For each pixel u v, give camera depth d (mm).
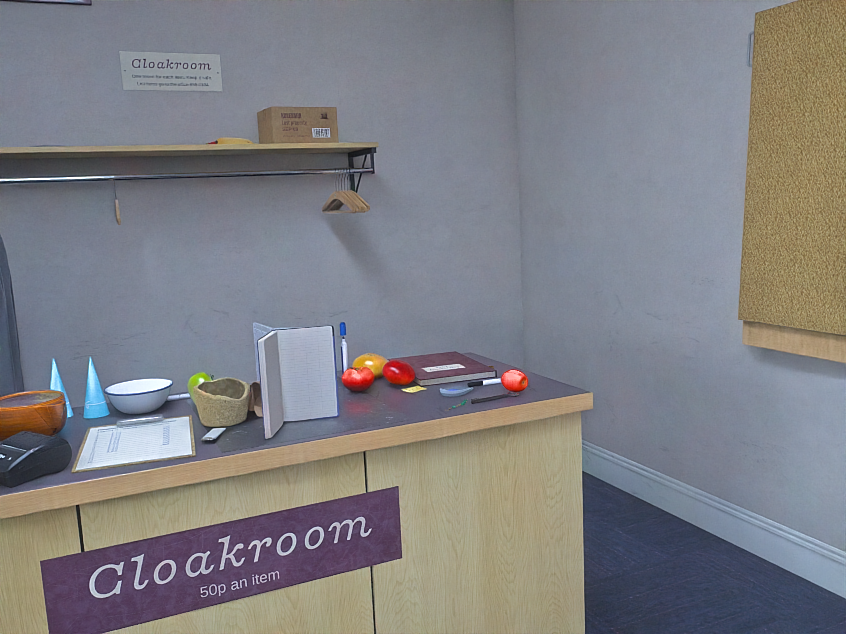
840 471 2589
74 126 3277
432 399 1881
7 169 3192
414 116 3913
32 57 3184
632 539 3111
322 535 1672
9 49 3147
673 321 3235
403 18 3831
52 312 3322
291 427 1697
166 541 1534
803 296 2523
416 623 1798
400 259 3969
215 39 3474
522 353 4342
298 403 1736
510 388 1899
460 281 4128
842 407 2558
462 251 4113
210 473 1514
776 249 2610
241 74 3538
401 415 1752
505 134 4142
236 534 1592
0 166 3180
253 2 3525
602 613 2576
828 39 2401
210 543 1571
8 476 1395
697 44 2962
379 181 3874
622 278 3503
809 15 2458
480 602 1866
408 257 3986
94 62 3282
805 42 2475
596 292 3687
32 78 3193
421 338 4069
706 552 2971
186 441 1616
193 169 3497
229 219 3588
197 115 3478
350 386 1968
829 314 2440
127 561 1507
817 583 2694
